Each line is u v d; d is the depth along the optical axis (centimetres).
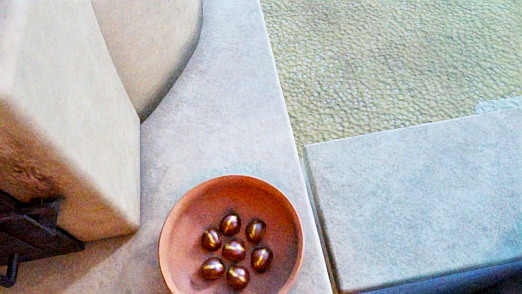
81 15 47.8
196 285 52.3
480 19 183.6
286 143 63.8
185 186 60.5
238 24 78.9
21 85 31.8
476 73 166.8
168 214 52.9
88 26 49.5
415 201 72.3
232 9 81.3
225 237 55.5
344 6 192.2
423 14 186.9
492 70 167.3
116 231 54.3
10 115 31.0
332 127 155.5
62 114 38.1
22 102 31.5
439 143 78.6
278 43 180.9
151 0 60.3
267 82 70.7
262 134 64.9
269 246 54.6
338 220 71.1
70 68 41.9
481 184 73.6
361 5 192.0
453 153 77.2
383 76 168.0
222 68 72.9
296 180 60.3
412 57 173.0
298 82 168.3
